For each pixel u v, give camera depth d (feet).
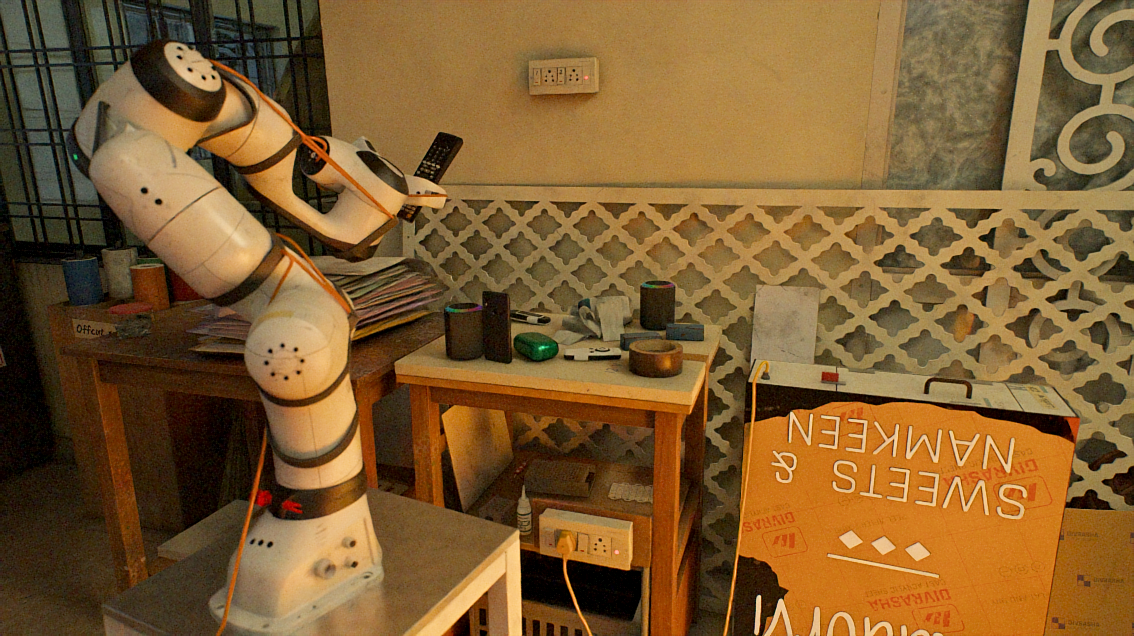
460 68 6.525
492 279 6.745
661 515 4.539
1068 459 4.199
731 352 6.036
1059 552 5.092
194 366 5.116
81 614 6.455
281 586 2.843
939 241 5.705
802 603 4.992
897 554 4.678
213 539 6.486
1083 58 5.150
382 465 6.583
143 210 2.641
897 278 5.777
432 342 5.276
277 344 2.596
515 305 6.701
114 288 7.923
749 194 5.862
